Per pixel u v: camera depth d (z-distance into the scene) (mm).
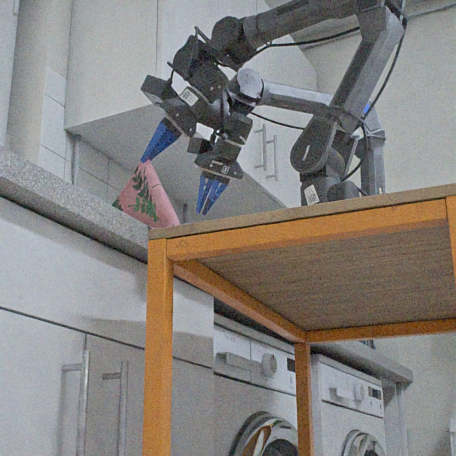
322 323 1574
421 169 2897
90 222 1064
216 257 1121
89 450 1038
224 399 1494
